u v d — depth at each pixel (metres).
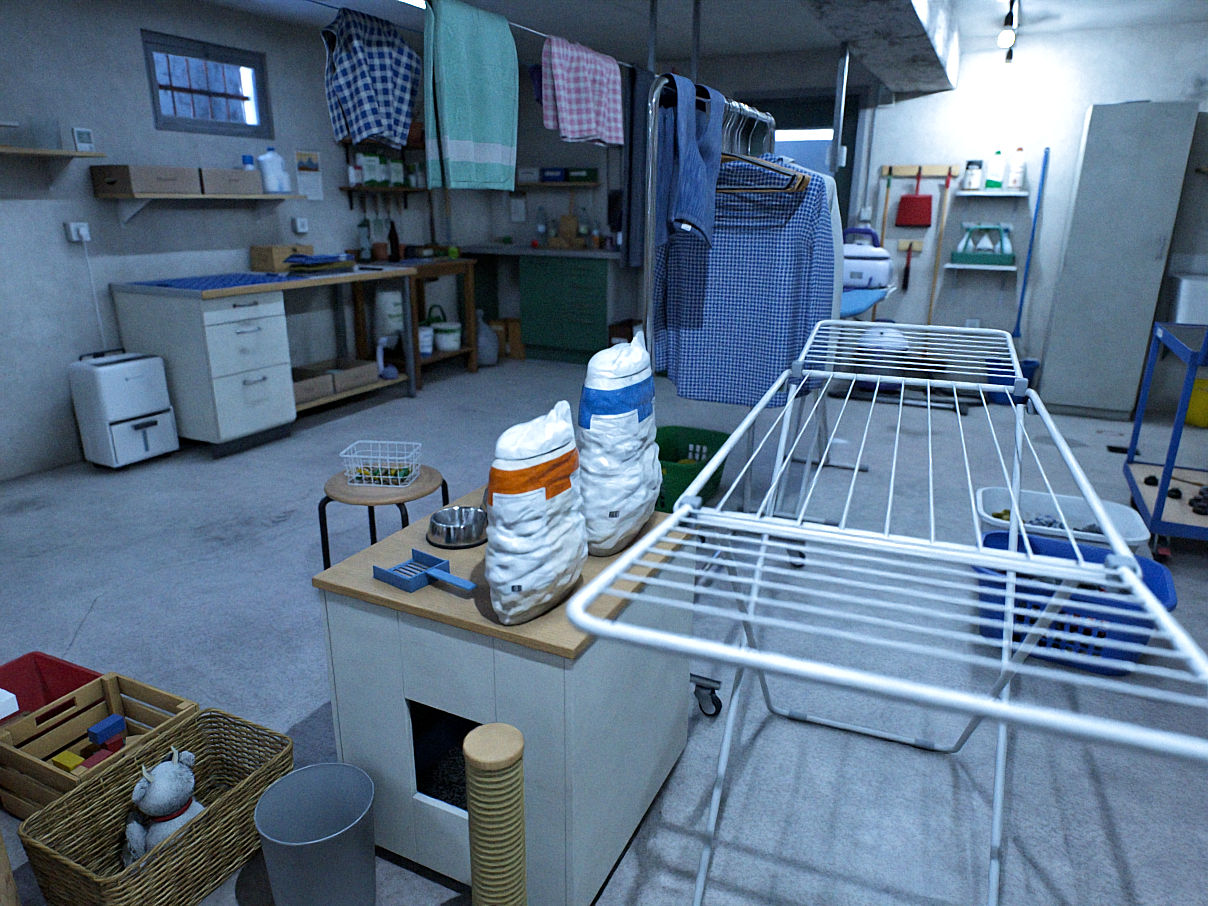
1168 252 4.975
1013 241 5.328
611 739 1.454
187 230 4.428
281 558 2.978
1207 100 4.696
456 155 2.250
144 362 3.893
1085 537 2.604
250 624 2.517
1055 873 1.607
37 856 1.422
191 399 4.046
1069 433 4.689
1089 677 2.274
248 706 2.112
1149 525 2.947
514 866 1.225
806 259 2.408
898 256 5.664
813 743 1.987
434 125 2.233
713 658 0.605
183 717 1.766
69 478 3.800
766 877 1.592
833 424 4.835
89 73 3.850
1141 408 3.506
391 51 2.418
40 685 2.083
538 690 1.301
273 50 4.763
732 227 2.437
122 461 3.860
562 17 4.636
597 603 1.376
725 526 0.948
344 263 4.714
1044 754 1.954
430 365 6.441
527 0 4.247
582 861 1.411
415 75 2.509
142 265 4.224
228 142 4.579
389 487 2.421
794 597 2.719
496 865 1.211
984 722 2.073
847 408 5.213
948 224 5.470
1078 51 4.900
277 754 1.634
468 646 1.344
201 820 1.482
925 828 1.720
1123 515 2.836
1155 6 4.258
